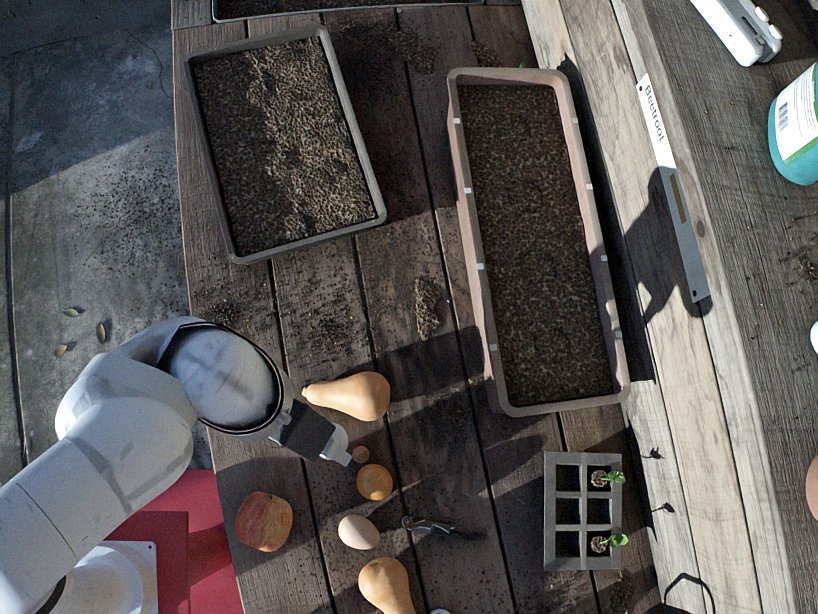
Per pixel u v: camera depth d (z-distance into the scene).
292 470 0.901
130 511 0.449
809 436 0.450
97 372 0.468
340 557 0.908
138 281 1.632
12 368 1.511
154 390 0.479
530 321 0.897
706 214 0.445
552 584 0.990
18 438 1.501
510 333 0.887
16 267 1.529
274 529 0.821
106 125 1.630
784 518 0.437
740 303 0.444
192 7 0.909
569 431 1.021
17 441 1.499
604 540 0.971
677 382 0.868
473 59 1.039
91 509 0.412
